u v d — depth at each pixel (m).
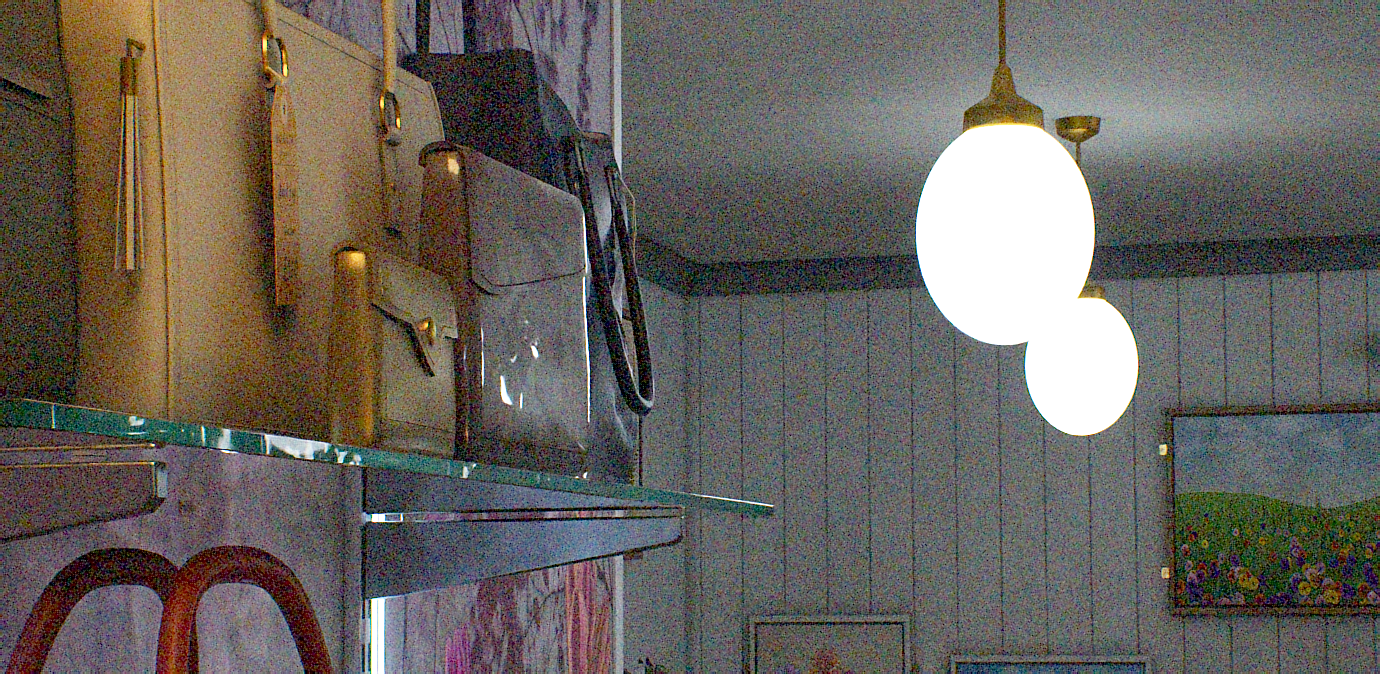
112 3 1.230
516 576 2.327
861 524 7.972
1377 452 7.575
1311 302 7.676
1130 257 7.787
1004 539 7.859
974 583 7.874
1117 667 7.722
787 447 8.045
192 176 1.242
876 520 7.961
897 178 6.449
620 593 2.650
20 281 1.127
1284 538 7.625
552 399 1.507
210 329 1.249
